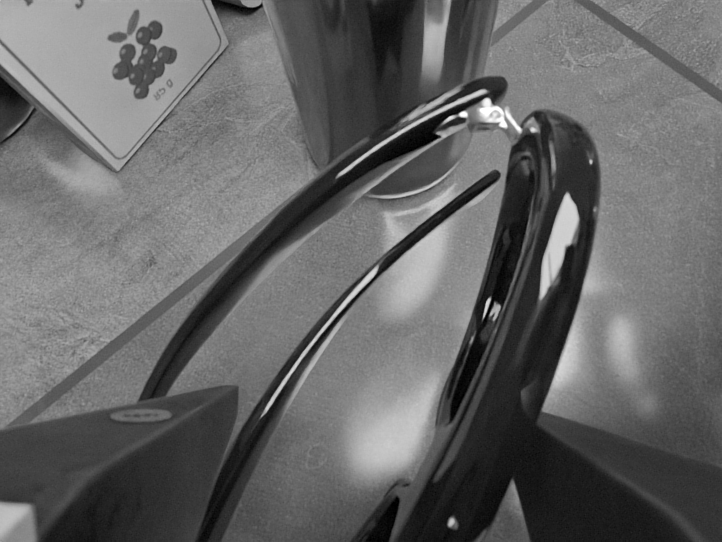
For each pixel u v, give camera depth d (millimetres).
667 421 166
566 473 67
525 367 74
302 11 119
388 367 179
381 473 169
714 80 202
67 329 195
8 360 193
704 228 184
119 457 52
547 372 75
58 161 219
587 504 61
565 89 207
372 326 184
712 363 170
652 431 165
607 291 181
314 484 170
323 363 182
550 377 75
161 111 216
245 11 235
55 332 195
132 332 192
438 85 141
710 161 192
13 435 57
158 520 62
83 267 202
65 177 216
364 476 169
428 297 186
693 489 52
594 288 181
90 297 198
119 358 189
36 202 214
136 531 56
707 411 166
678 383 169
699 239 183
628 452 65
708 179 190
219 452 89
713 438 163
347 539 164
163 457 63
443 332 181
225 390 94
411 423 173
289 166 208
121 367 188
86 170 217
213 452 85
